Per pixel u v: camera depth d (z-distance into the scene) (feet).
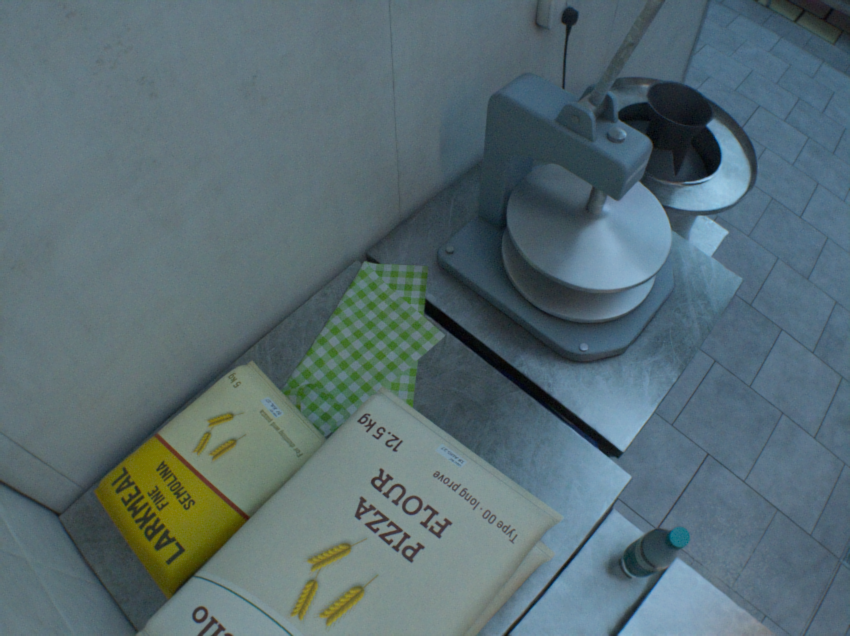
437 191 4.659
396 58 3.322
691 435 6.293
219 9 2.261
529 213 3.778
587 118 3.070
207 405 3.433
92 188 2.325
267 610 2.372
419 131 3.967
